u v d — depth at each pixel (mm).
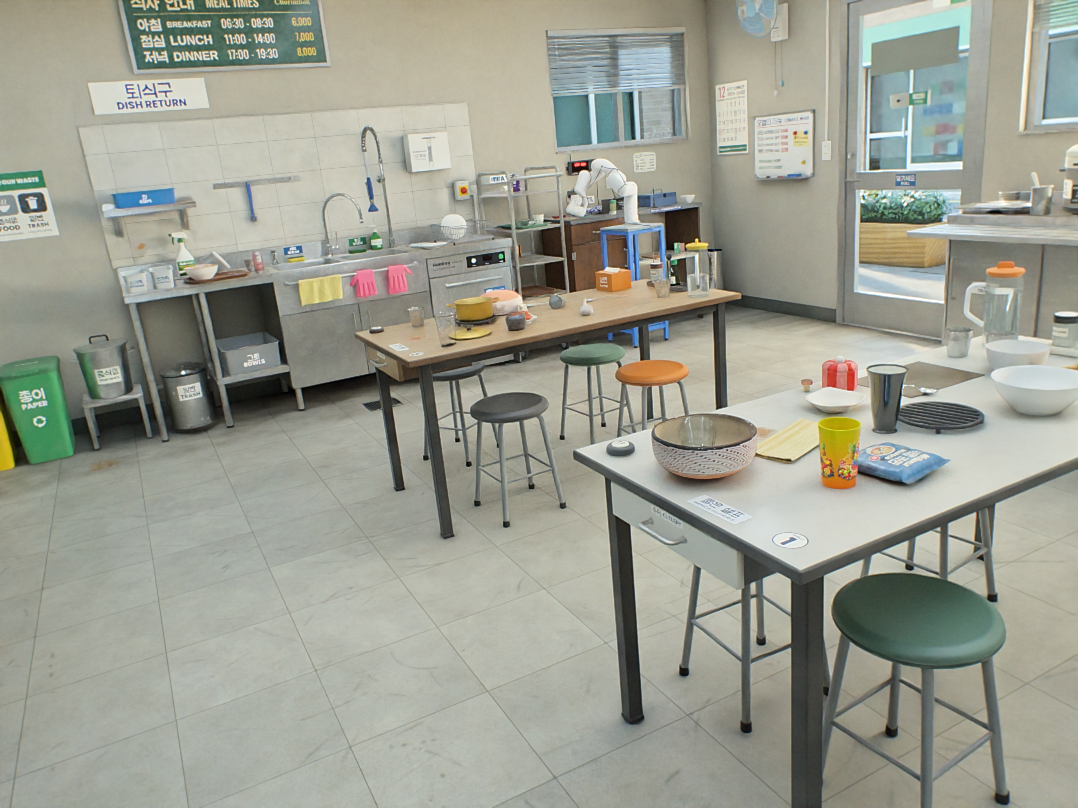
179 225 5215
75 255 4990
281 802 1971
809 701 1462
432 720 2208
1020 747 1917
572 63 6271
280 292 4984
